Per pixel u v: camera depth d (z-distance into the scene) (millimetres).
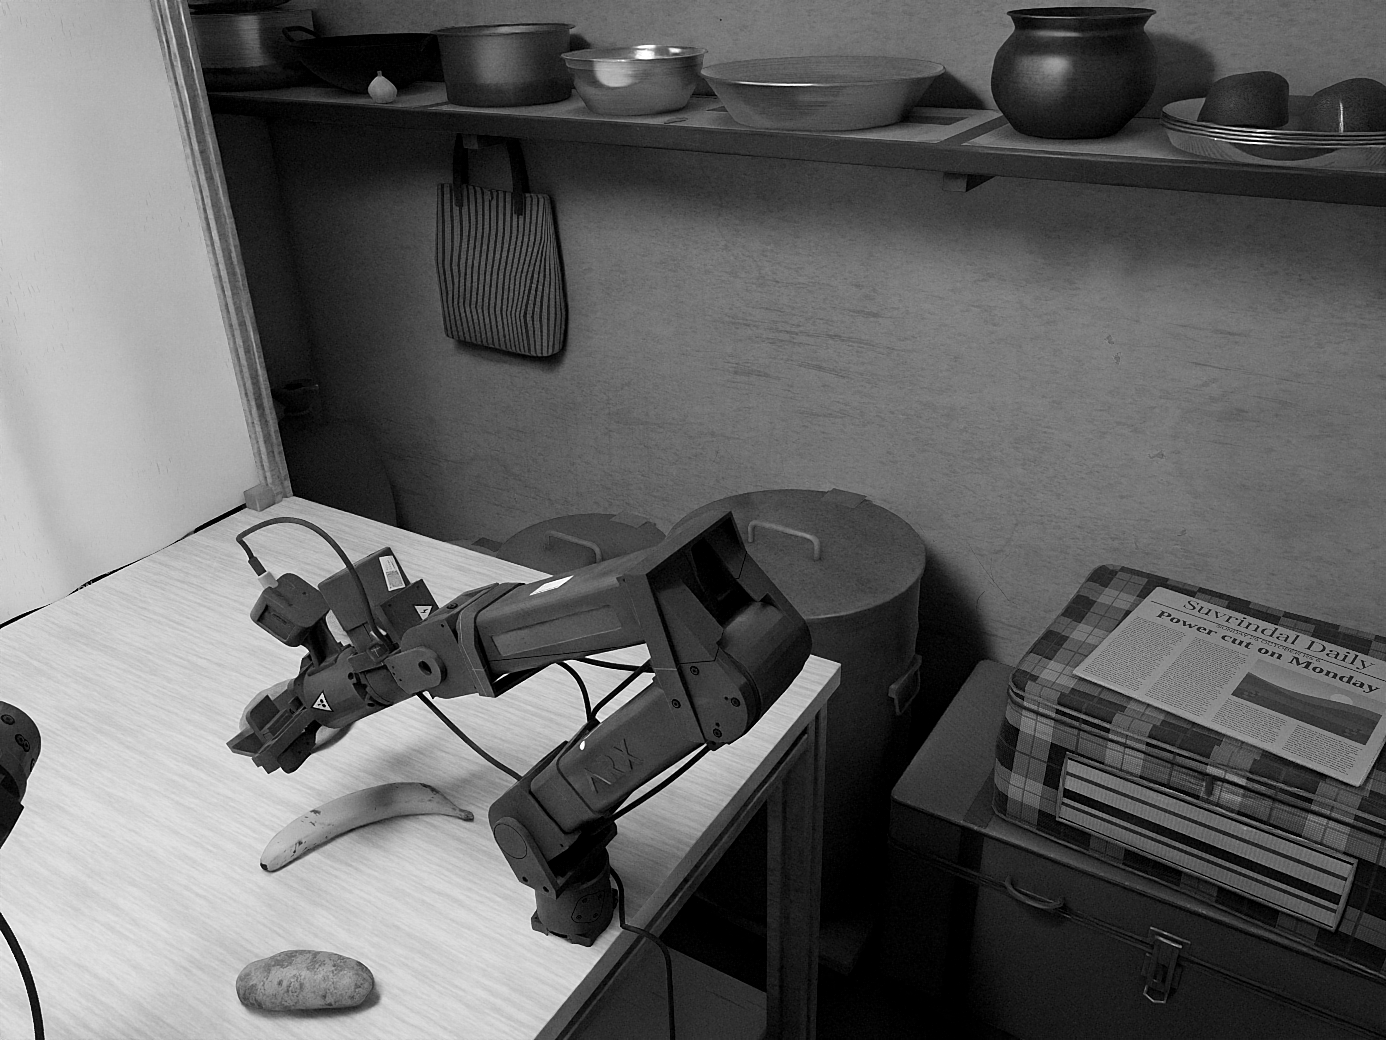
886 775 1703
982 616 1896
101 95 1290
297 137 2316
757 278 1863
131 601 1362
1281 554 1587
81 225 1296
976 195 1612
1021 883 1485
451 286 2139
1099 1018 1505
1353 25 1298
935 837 1534
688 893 1012
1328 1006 1311
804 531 1690
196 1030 819
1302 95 1331
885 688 1614
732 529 709
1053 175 1246
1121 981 1461
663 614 651
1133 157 1203
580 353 2140
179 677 1217
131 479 1420
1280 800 1242
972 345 1708
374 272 2356
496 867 955
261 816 1019
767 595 702
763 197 1797
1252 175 1142
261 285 2425
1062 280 1596
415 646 819
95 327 1337
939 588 1919
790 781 1252
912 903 1608
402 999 838
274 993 815
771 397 1945
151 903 929
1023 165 1259
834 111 1382
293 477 2183
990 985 1590
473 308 2121
